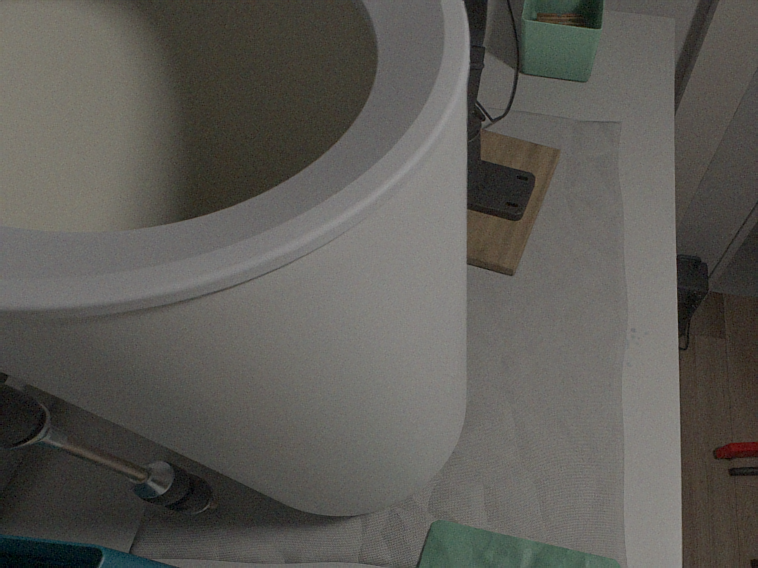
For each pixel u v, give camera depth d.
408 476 0.323
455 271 0.203
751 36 0.804
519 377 0.461
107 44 0.218
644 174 0.577
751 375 1.572
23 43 0.201
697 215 1.342
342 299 0.143
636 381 0.467
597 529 0.409
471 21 0.379
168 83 0.238
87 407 0.168
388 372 0.196
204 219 0.125
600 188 0.562
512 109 0.608
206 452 0.205
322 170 0.132
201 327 0.123
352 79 0.236
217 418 0.169
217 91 0.247
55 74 0.213
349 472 0.262
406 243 0.149
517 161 0.553
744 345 1.616
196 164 0.269
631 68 0.651
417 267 0.163
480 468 0.424
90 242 0.119
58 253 0.115
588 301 0.499
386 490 0.322
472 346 0.471
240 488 0.406
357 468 0.262
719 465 1.445
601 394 0.458
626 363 0.474
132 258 0.113
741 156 1.171
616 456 0.435
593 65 0.649
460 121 0.152
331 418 0.198
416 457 0.304
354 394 0.191
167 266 0.110
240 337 0.132
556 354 0.472
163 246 0.117
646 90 0.636
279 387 0.162
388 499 0.343
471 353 0.468
